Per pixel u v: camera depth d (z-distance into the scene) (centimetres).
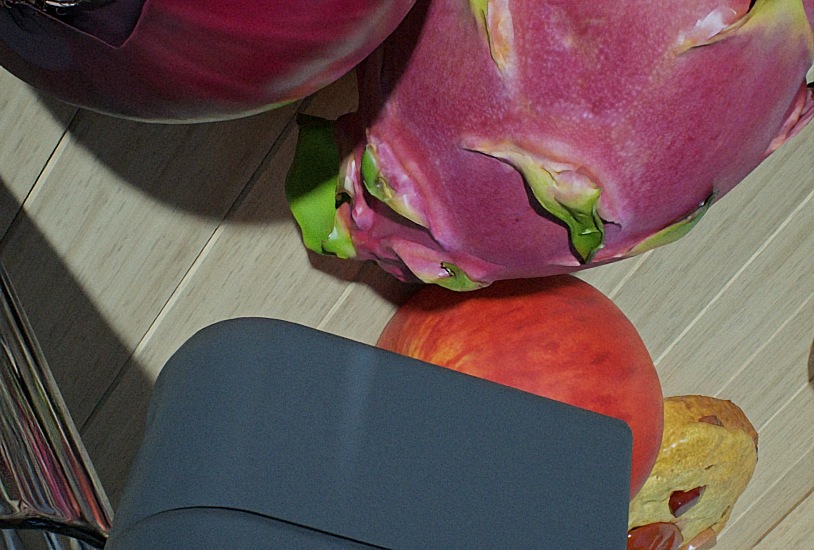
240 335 6.7
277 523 5.9
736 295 45.6
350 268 35.5
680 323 45.3
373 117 26.5
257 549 5.8
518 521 6.4
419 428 6.6
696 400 48.7
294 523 6.0
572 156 23.8
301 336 6.7
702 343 47.0
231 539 5.8
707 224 41.7
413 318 35.2
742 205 41.8
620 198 24.5
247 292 34.4
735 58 23.0
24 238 29.7
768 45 23.2
